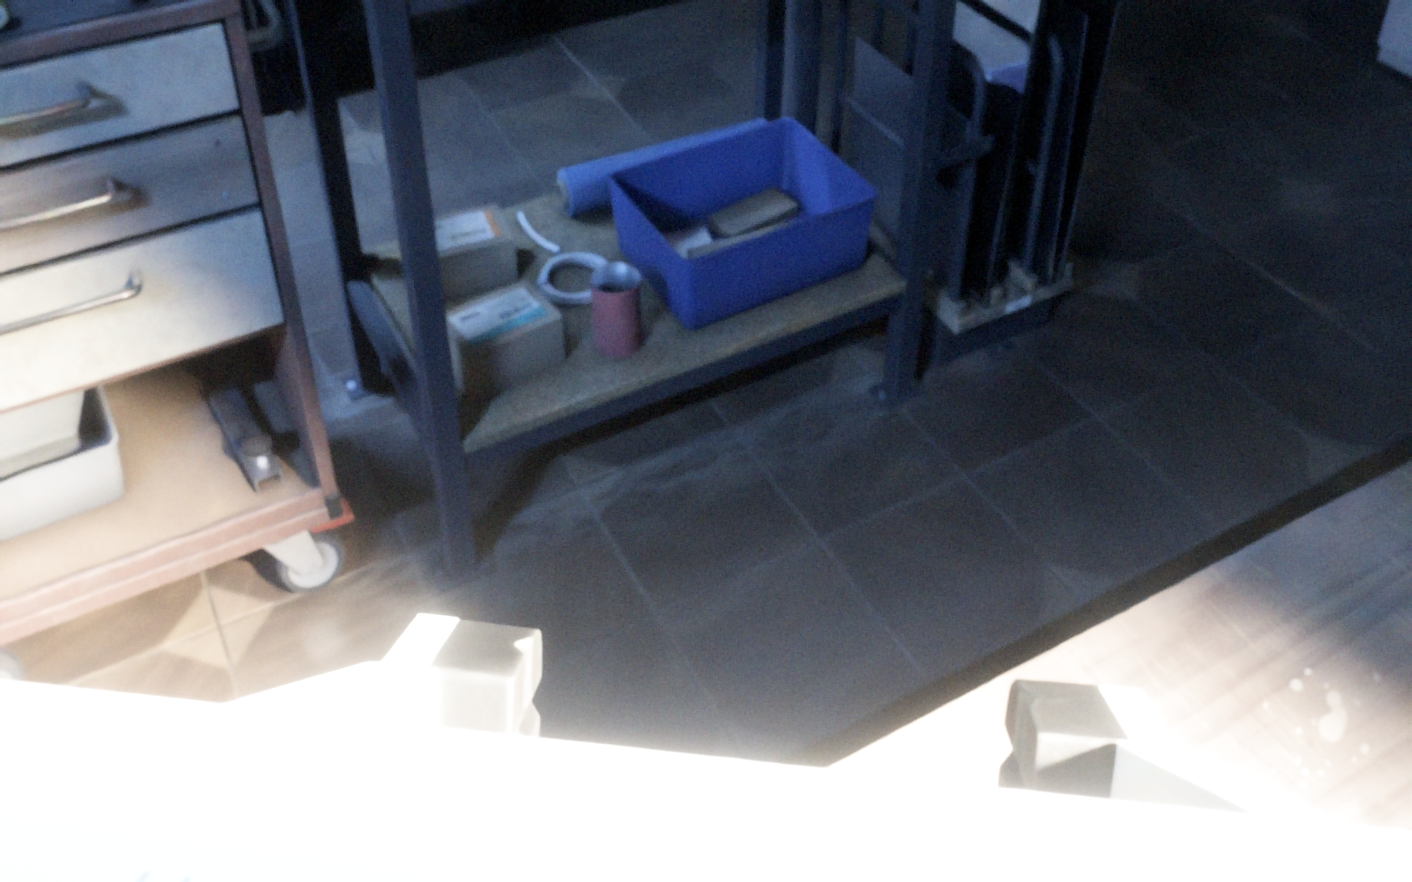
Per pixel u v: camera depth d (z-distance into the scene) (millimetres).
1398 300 2477
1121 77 3146
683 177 2179
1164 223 2671
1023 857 90
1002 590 1934
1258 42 3288
